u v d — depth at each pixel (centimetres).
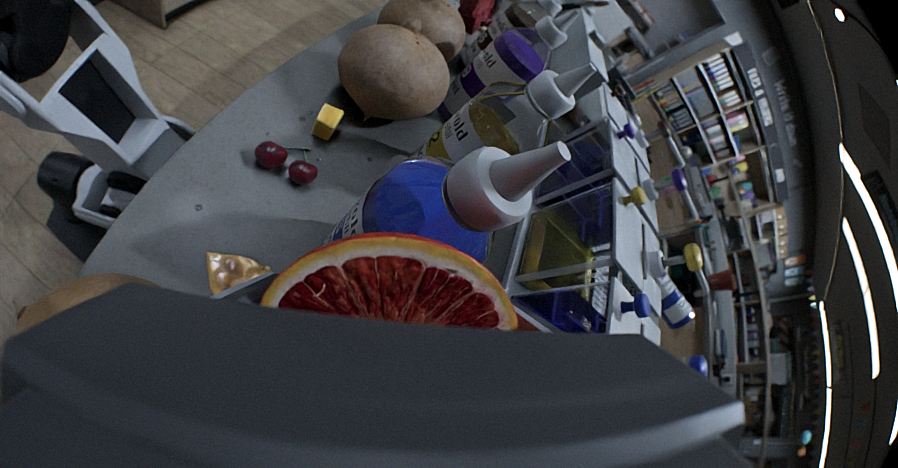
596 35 49.1
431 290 6.8
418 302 7.0
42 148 57.2
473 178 9.6
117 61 22.5
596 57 45.7
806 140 204.2
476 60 28.1
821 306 293.2
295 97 25.5
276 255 21.9
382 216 12.8
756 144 257.3
